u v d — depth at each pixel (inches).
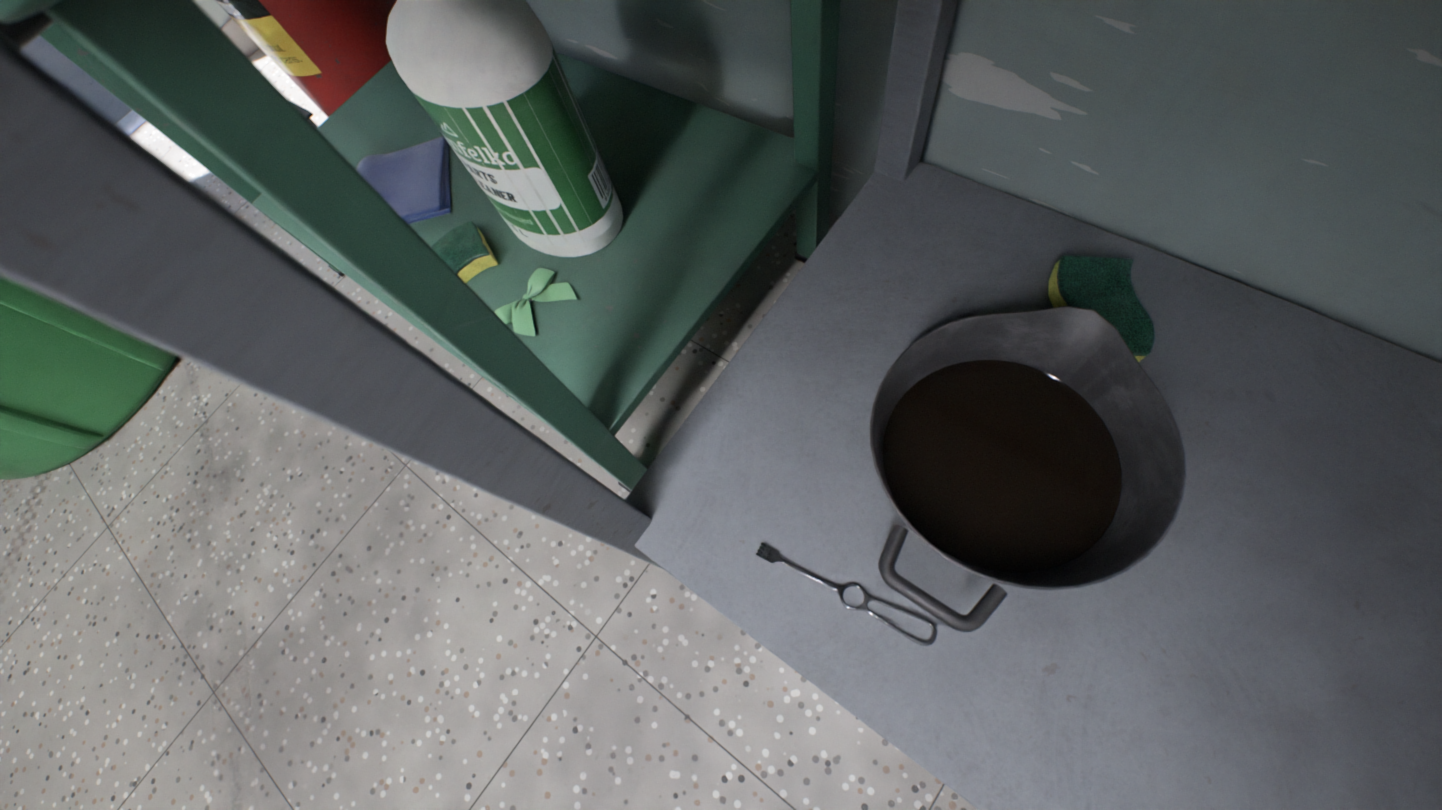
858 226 23.96
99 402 34.47
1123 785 15.18
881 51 22.53
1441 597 15.45
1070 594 17.26
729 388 22.03
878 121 25.54
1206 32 15.63
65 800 27.27
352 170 9.27
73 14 5.86
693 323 23.12
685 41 28.71
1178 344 19.66
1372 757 14.39
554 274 25.14
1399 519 16.39
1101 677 16.27
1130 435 17.37
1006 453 18.51
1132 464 17.23
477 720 25.51
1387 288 17.97
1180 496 15.11
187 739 27.46
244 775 26.29
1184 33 15.97
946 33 19.03
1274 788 14.54
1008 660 16.86
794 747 22.99
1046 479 17.97
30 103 3.84
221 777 26.43
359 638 28.01
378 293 26.93
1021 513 17.71
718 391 22.06
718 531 19.93
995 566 17.25
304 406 6.97
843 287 22.91
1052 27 18.03
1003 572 17.10
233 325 5.81
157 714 28.26
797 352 22.13
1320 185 16.89
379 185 29.35
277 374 6.47
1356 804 14.08
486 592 27.82
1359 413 17.73
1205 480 17.81
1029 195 23.86
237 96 7.49
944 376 19.91
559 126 19.64
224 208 5.29
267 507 32.06
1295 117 15.91
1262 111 16.31
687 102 28.35
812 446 20.54
